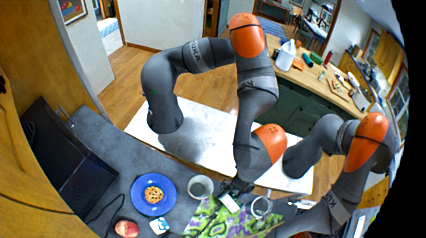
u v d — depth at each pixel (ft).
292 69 3.803
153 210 1.661
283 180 2.018
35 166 0.553
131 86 7.729
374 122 0.290
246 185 1.376
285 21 15.473
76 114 2.861
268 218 1.397
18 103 1.577
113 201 1.733
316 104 3.476
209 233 1.405
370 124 0.331
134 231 1.305
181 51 1.890
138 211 1.669
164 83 2.010
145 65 2.105
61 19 1.954
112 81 8.061
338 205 0.334
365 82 3.747
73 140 1.420
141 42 9.888
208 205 1.714
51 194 0.457
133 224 1.395
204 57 1.720
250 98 1.285
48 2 1.574
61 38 2.155
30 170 0.457
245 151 1.141
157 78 1.982
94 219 1.477
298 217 0.634
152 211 1.647
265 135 1.157
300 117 4.203
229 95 7.126
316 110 3.605
